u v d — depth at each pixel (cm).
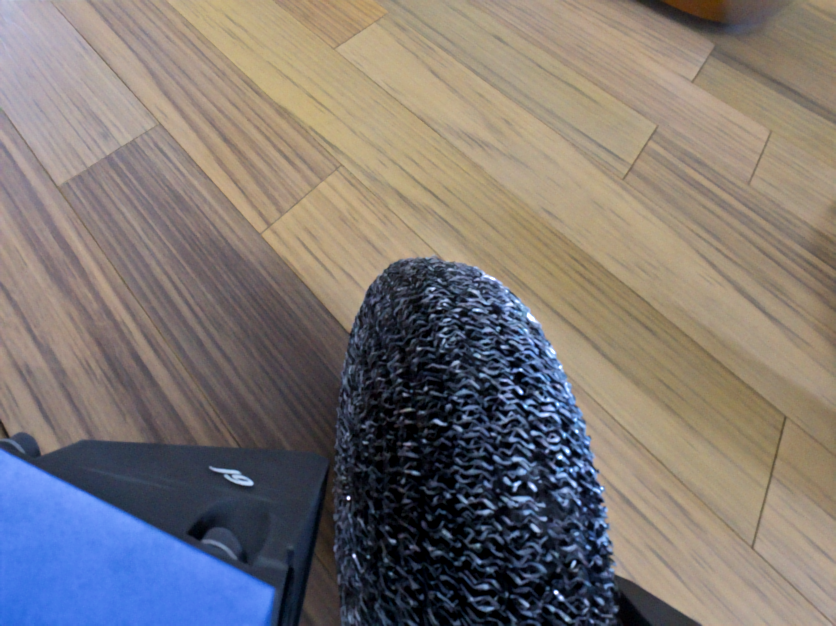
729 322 17.4
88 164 18.5
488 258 17.9
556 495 7.3
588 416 15.0
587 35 26.6
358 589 9.2
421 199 19.1
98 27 23.0
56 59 21.6
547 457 7.6
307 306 16.2
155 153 19.2
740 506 14.0
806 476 14.7
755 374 16.4
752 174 21.8
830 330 17.6
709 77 25.5
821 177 22.1
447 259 17.7
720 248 19.2
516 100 23.0
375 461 9.1
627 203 20.1
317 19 25.0
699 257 18.9
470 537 7.2
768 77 26.0
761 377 16.3
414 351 9.2
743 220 20.2
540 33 26.2
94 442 7.8
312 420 14.2
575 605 6.8
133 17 23.7
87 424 13.6
